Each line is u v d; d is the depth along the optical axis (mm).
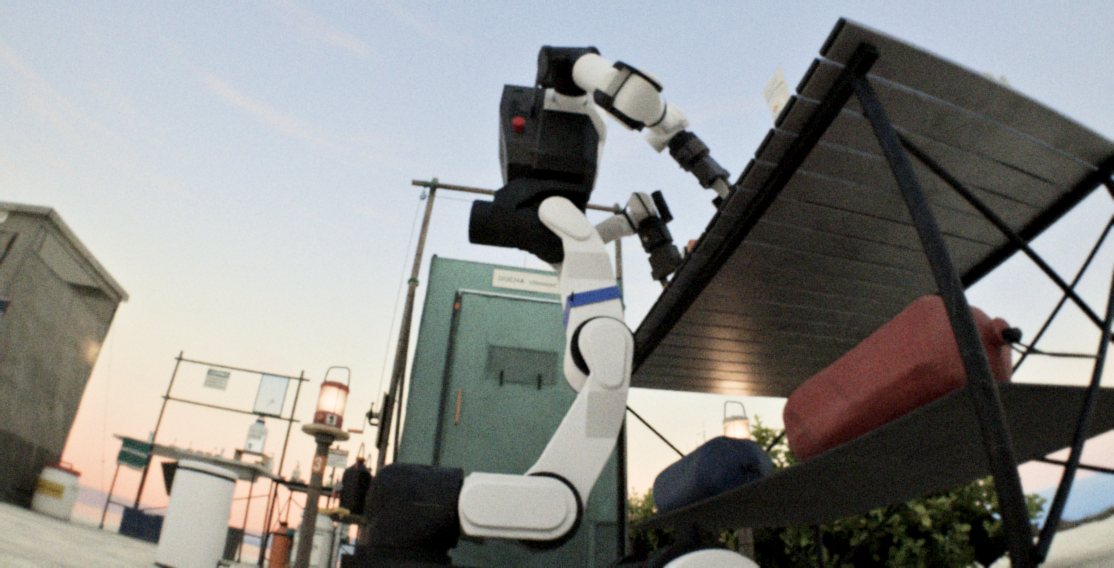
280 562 2711
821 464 618
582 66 1202
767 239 903
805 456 703
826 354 1315
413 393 2761
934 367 491
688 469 1071
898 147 496
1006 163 687
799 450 713
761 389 1541
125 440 3517
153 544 3146
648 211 1418
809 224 859
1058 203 745
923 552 1597
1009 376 485
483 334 3011
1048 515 298
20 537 1076
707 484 995
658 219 1439
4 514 1607
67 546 1281
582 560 2458
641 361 1325
